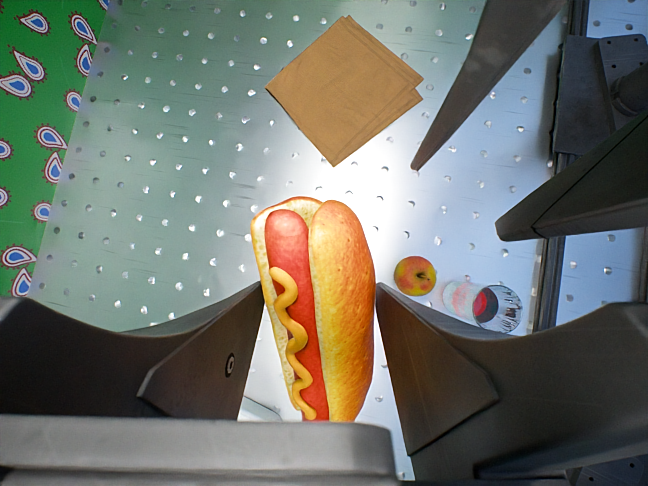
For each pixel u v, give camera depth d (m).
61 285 0.486
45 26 0.444
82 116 0.518
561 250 0.404
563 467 0.055
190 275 0.468
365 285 0.119
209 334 0.077
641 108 0.384
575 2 0.444
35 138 0.460
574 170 0.070
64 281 0.487
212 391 0.081
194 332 0.070
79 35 0.498
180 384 0.063
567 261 0.421
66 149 0.513
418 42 0.477
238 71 0.500
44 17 0.440
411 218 0.447
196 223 0.477
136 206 0.490
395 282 0.407
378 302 0.135
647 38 0.445
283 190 0.470
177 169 0.490
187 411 0.067
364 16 0.490
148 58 0.519
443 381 0.070
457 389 0.063
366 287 0.120
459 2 0.478
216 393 0.084
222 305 0.095
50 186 0.497
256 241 0.116
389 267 0.442
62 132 0.500
